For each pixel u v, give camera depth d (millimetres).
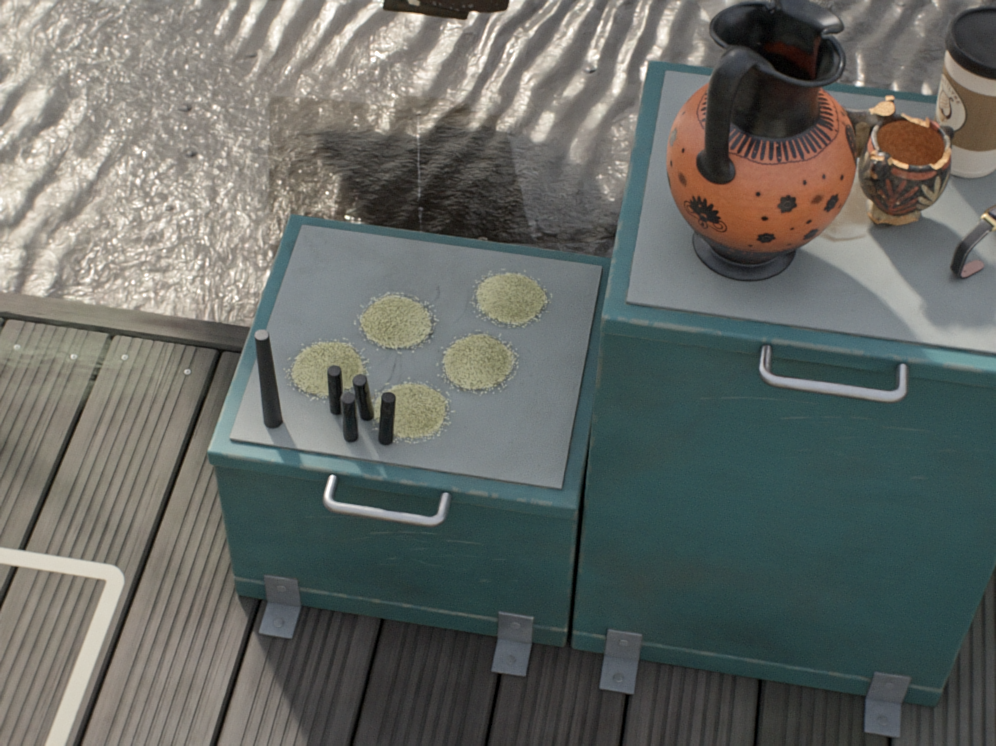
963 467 1678
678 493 1787
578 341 1960
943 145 1619
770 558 1846
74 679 2018
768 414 1668
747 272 1612
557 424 1885
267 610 2078
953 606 1854
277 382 1916
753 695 2021
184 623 2069
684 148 1518
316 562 2005
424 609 2043
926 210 1676
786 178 1483
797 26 1485
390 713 1999
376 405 1896
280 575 2040
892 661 1954
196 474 2207
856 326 1581
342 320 1974
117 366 2315
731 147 1491
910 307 1597
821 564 1838
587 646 2042
